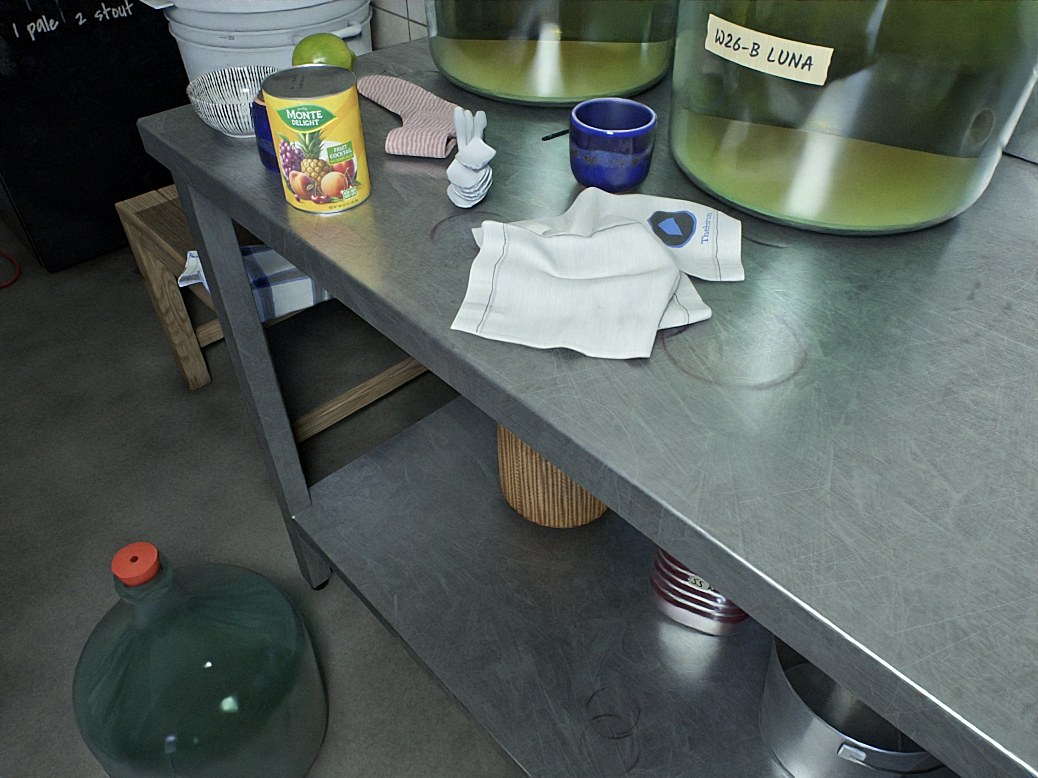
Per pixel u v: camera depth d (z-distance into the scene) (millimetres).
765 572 403
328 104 616
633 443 471
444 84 896
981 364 529
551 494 1143
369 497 1257
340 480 1283
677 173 735
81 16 1817
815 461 461
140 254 1522
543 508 1171
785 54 557
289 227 655
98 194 2043
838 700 1003
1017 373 523
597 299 553
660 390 507
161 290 1589
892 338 550
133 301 2022
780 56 560
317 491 1265
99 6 1833
